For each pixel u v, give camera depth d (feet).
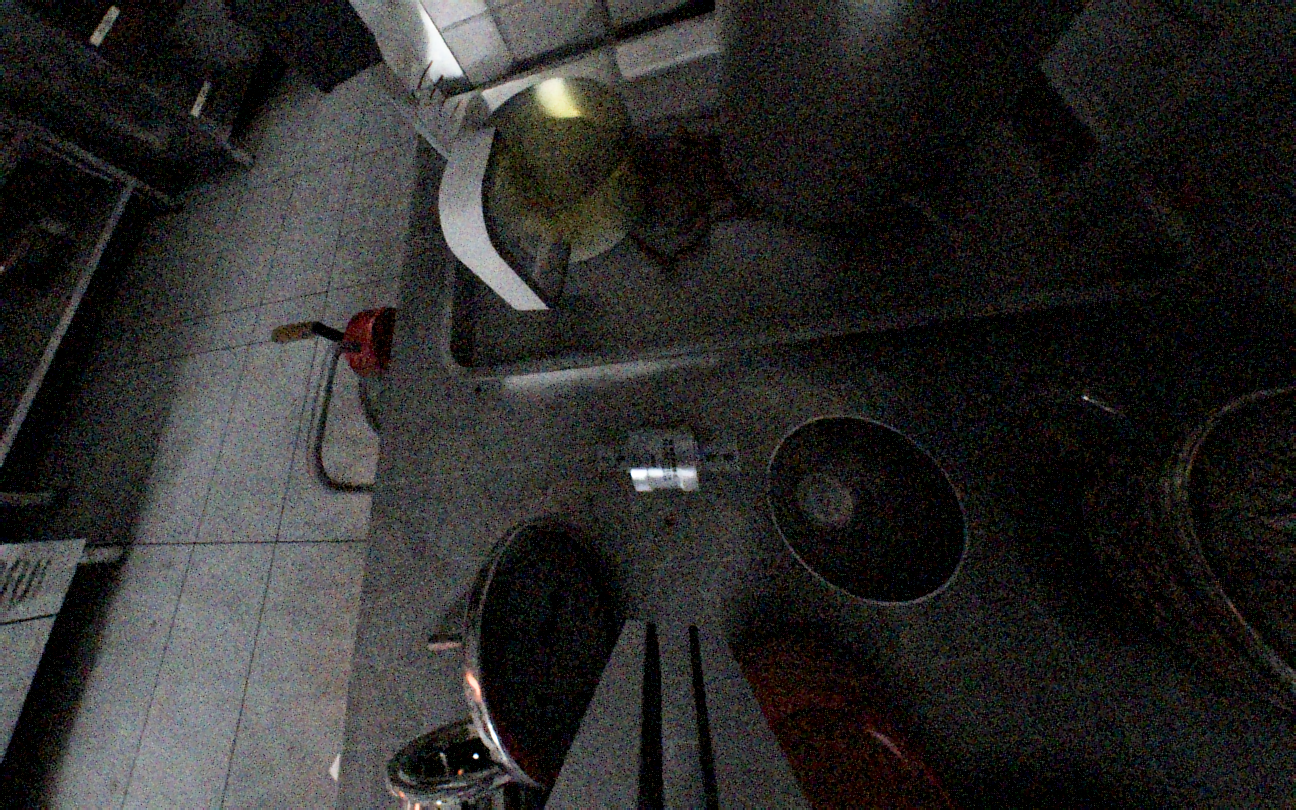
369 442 4.141
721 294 0.838
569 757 0.246
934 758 0.428
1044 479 0.603
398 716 0.733
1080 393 0.453
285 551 3.958
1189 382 0.597
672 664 0.648
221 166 7.112
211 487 4.518
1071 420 0.619
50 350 5.231
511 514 0.808
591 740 0.255
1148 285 0.576
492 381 0.931
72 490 5.148
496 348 0.945
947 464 0.642
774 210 0.839
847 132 0.601
